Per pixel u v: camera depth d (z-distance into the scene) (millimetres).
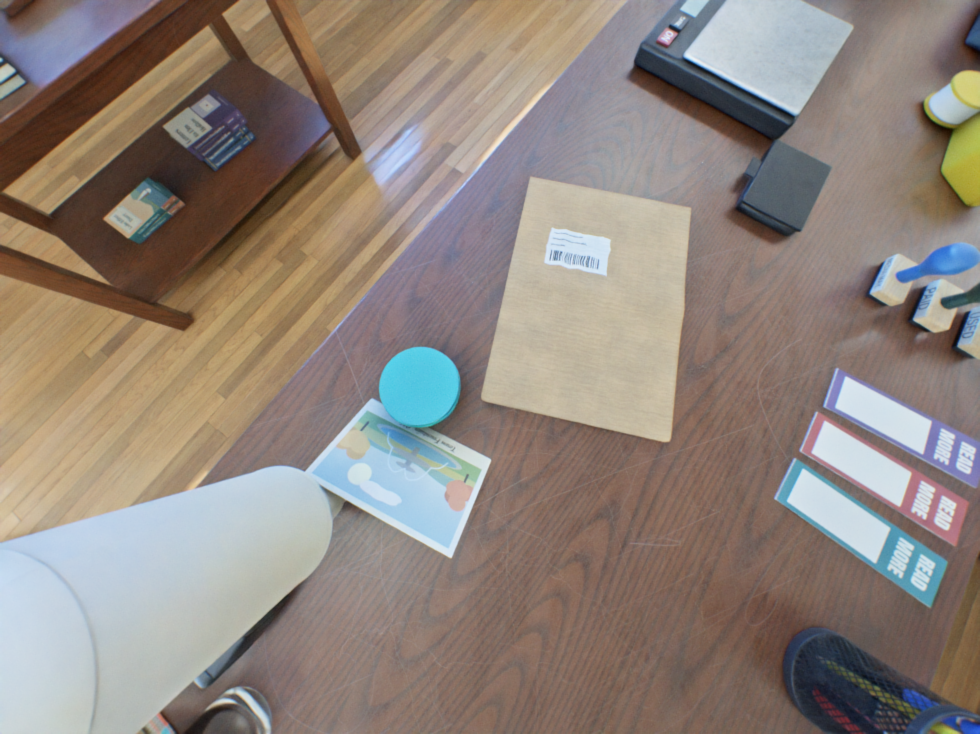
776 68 413
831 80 463
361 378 364
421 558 323
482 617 311
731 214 412
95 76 760
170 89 1627
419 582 318
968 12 495
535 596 315
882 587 316
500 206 415
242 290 1377
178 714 293
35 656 87
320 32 1714
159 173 1300
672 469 342
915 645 305
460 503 301
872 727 239
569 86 459
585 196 413
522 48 1685
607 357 365
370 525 330
